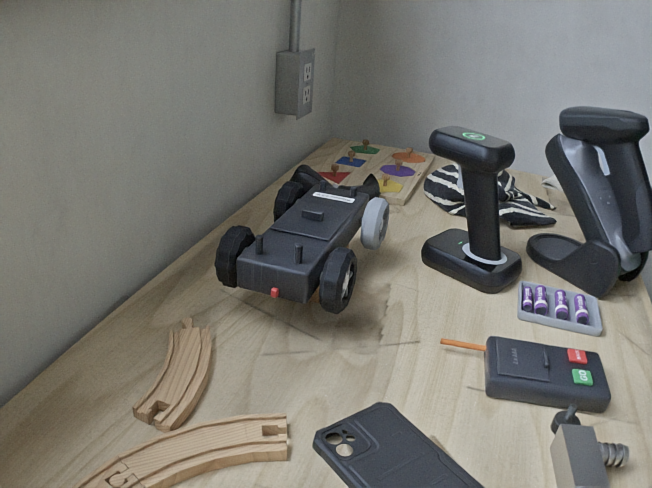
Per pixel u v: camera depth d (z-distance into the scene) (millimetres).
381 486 360
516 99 1042
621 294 635
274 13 800
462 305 596
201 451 378
